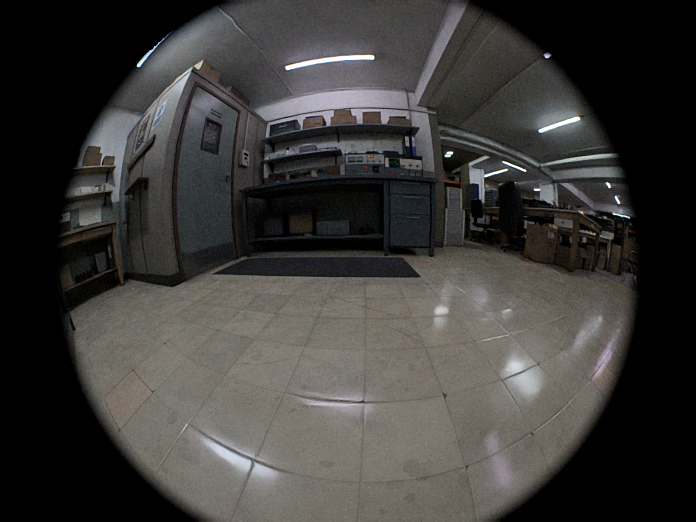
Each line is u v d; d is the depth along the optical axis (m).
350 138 2.165
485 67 0.722
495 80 0.860
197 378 0.329
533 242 1.633
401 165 1.930
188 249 1.185
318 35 0.730
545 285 0.842
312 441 0.238
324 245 2.643
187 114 0.720
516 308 0.643
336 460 0.198
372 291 0.996
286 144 2.245
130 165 0.685
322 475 0.163
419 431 0.245
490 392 0.285
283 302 0.868
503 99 1.159
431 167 2.178
